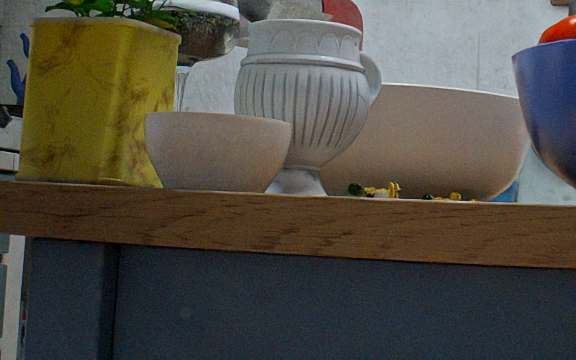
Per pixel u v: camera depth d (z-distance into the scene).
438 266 0.864
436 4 3.253
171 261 0.923
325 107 0.969
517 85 0.922
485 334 0.846
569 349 0.828
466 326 0.851
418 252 0.809
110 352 0.925
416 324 0.861
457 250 0.802
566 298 0.834
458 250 0.801
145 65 0.971
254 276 0.902
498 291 0.849
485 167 1.138
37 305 0.928
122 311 0.928
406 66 3.247
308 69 0.972
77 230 0.884
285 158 0.927
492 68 3.180
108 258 0.926
